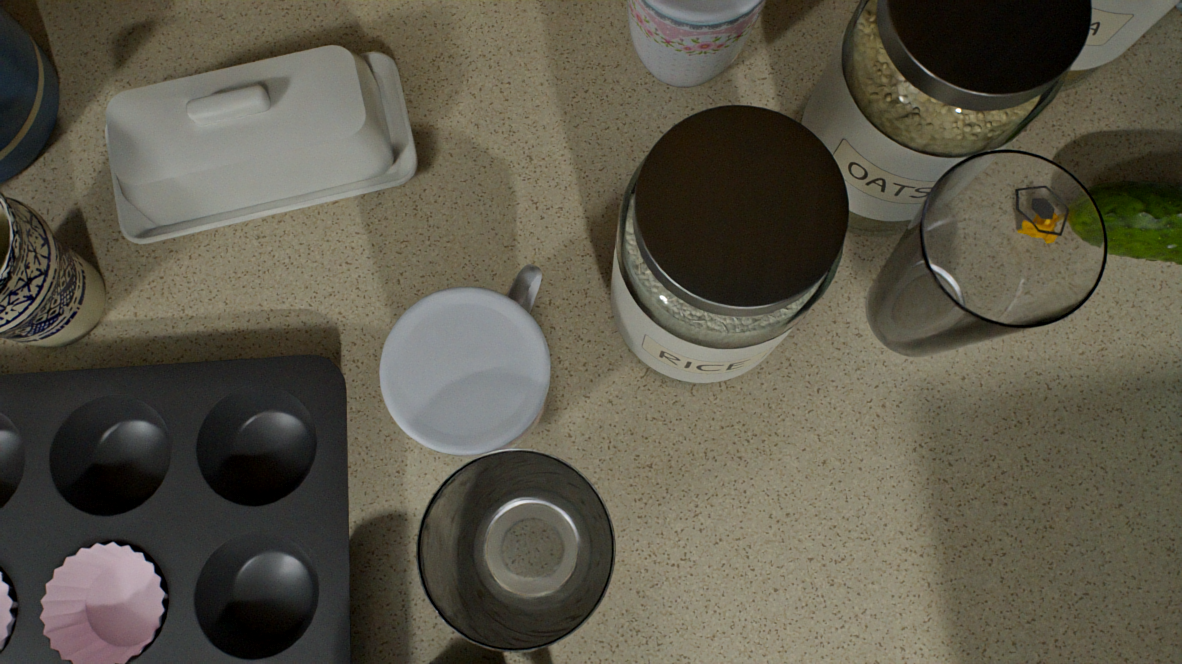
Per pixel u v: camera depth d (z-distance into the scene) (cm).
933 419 60.5
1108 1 54.0
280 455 59.8
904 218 58.8
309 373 57.8
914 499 59.5
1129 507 59.4
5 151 60.7
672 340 48.8
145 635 57.4
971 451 60.1
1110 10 54.7
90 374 57.8
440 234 62.9
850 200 58.2
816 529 59.1
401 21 66.0
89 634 57.0
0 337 57.0
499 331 50.1
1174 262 60.3
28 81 60.3
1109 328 61.7
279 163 58.6
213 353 61.3
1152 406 60.6
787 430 60.3
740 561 58.7
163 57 65.4
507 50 65.5
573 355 61.3
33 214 54.2
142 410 58.9
